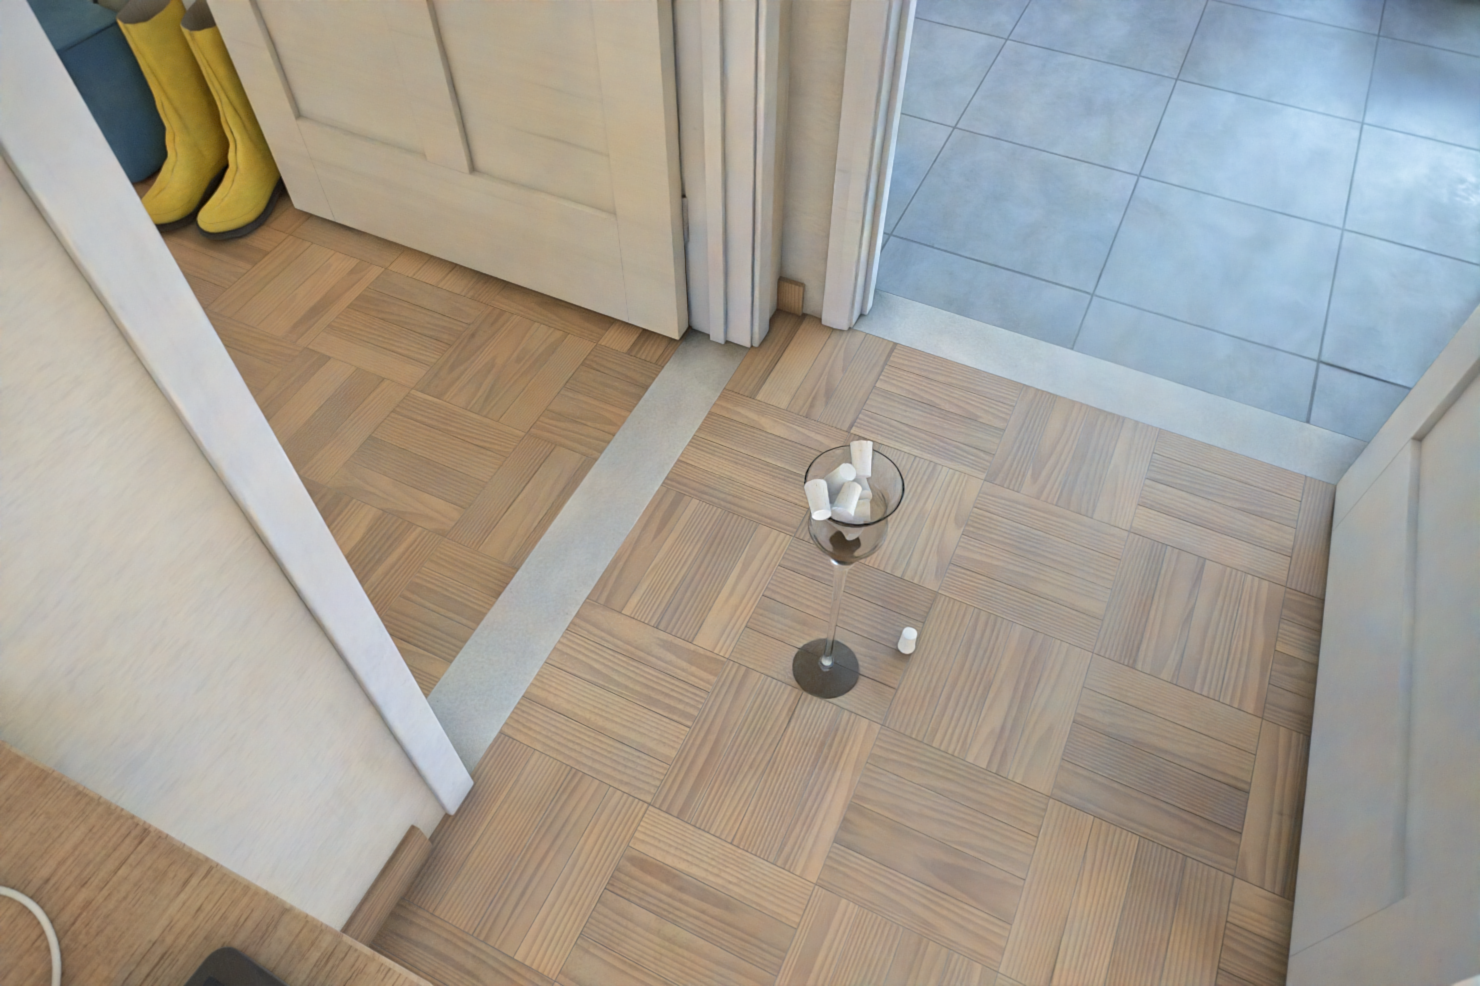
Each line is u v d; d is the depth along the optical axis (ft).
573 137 5.285
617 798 4.418
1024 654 4.838
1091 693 4.716
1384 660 4.080
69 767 2.354
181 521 2.403
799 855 4.271
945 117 7.495
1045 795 4.431
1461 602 3.716
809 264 5.934
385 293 6.351
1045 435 5.656
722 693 4.717
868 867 4.241
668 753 4.541
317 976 1.724
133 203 1.948
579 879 4.213
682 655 4.835
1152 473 5.494
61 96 1.750
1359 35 8.180
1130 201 6.908
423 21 5.088
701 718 4.642
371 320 6.207
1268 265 6.510
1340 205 6.874
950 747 4.558
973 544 5.216
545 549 5.198
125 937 1.761
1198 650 4.851
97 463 2.131
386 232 6.565
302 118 6.126
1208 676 4.768
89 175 1.847
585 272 5.983
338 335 6.128
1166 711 4.663
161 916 1.782
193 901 1.797
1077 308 6.271
